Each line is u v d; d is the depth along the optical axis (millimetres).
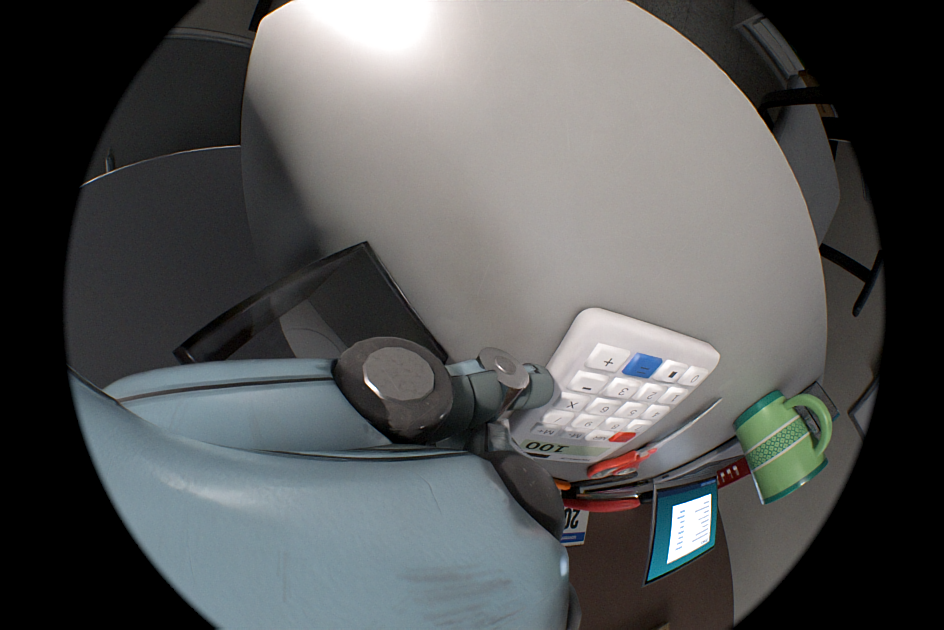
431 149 53
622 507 168
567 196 54
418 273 81
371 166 58
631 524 338
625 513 373
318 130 50
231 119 417
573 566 246
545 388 61
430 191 61
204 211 95
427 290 85
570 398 84
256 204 73
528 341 90
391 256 79
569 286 71
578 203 54
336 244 80
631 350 67
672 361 65
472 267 75
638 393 77
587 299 72
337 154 56
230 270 155
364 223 72
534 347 92
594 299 72
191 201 75
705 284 55
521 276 73
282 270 98
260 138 51
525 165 52
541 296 76
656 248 55
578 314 75
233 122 442
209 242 114
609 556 258
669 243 52
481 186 58
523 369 60
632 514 368
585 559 260
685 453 158
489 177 56
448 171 57
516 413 120
